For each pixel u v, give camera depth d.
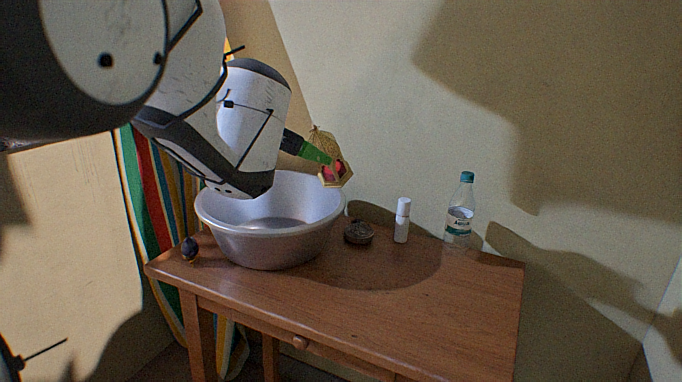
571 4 0.846
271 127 0.535
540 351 1.146
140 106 0.187
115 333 1.474
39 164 1.119
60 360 1.300
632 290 0.989
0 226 1.065
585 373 1.112
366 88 1.092
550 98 0.920
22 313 1.162
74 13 0.141
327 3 1.056
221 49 0.363
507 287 0.939
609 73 0.859
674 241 0.916
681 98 0.824
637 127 0.871
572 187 0.965
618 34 0.830
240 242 0.890
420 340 0.774
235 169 0.480
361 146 1.157
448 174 1.080
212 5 0.328
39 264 1.176
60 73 0.143
